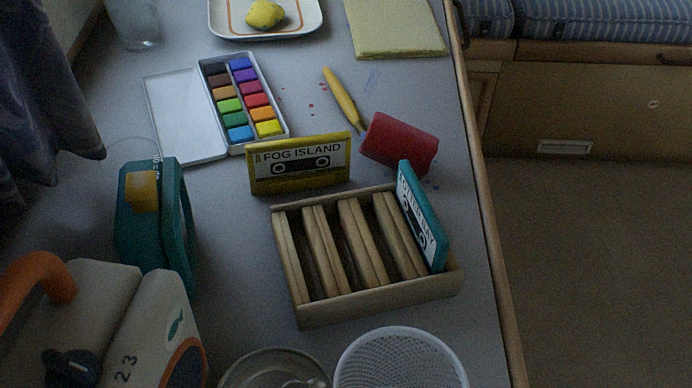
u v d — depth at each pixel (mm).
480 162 633
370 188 557
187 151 631
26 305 502
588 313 1443
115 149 634
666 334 1410
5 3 436
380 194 557
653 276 1523
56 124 536
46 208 575
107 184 599
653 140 1749
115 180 603
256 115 656
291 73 734
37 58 471
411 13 819
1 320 275
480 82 1618
